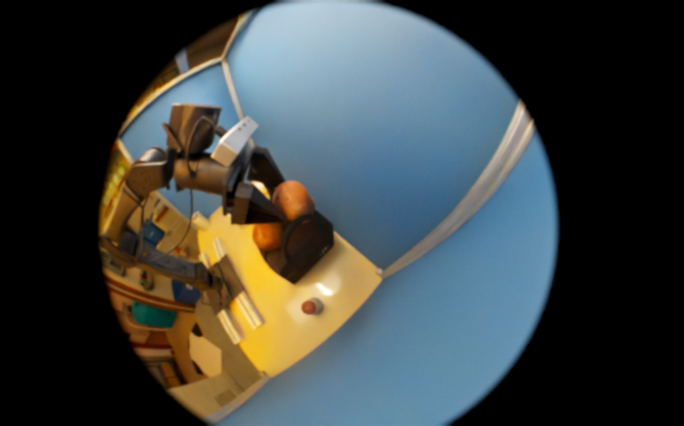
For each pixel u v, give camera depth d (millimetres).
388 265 381
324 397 63
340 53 78
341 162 253
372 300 315
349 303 399
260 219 199
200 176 119
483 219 74
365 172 226
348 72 100
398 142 142
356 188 275
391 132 138
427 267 157
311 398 68
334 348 202
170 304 580
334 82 125
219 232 568
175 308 621
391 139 146
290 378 166
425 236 206
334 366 125
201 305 936
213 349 682
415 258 235
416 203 184
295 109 220
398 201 212
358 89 116
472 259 68
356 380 69
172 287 742
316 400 61
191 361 487
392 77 77
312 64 110
